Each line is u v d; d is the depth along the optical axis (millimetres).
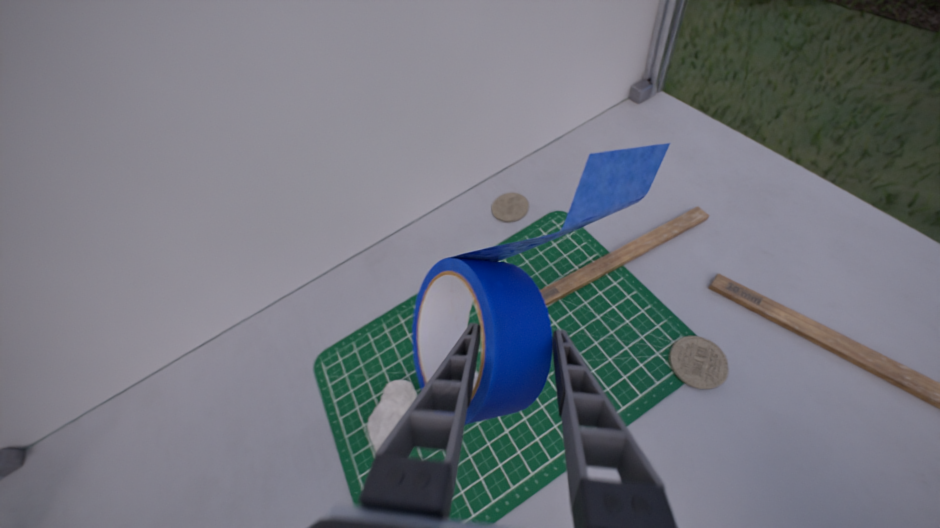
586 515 86
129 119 320
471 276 155
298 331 533
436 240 574
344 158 458
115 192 354
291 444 445
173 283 456
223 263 474
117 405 525
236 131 372
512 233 552
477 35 434
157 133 338
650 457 367
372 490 90
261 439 456
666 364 409
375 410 428
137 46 290
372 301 536
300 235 506
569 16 480
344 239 554
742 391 382
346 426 442
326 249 549
